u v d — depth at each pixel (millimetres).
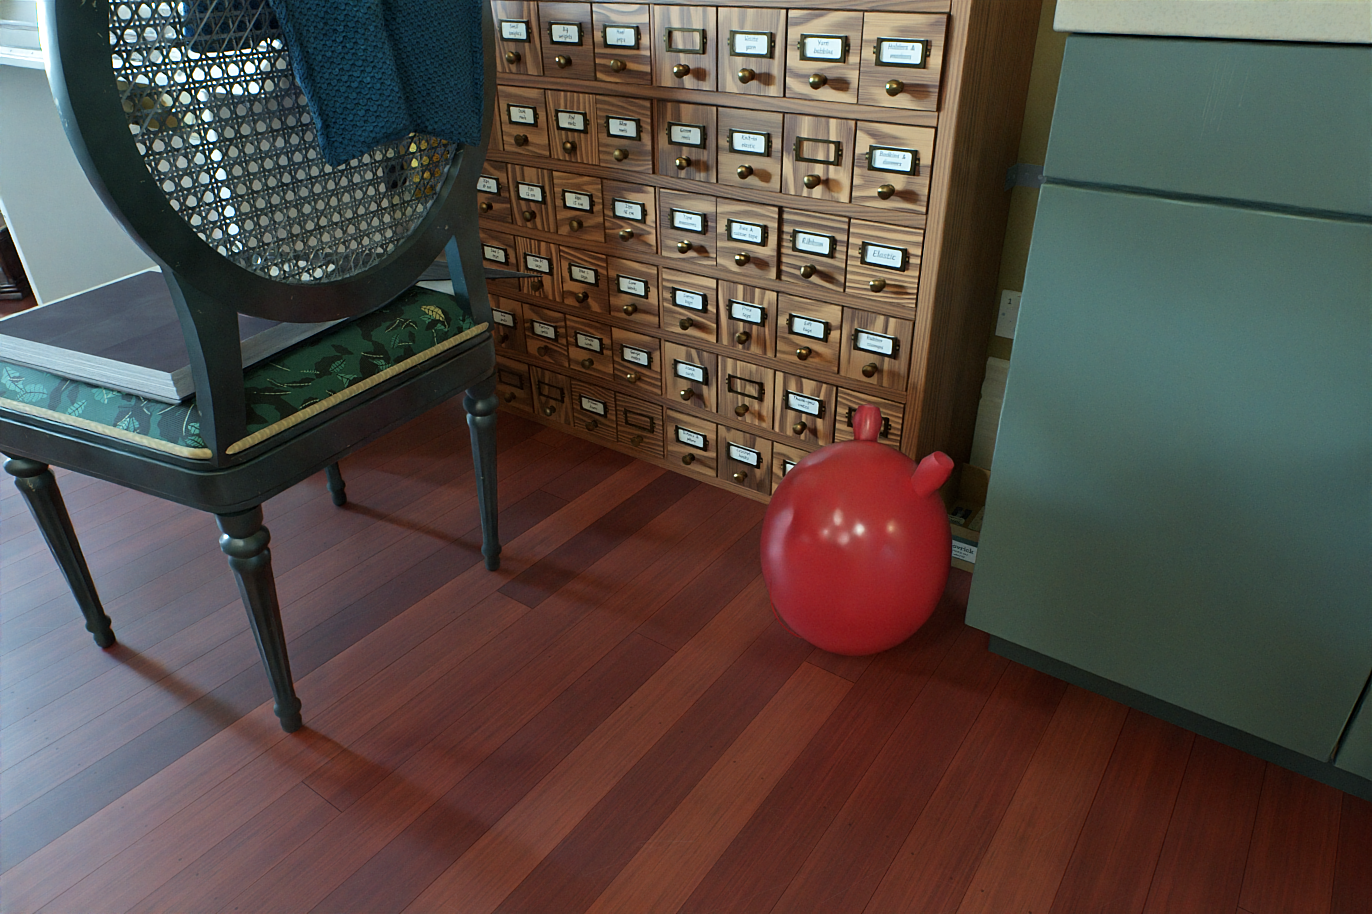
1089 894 916
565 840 978
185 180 2142
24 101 2078
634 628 1279
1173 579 964
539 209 1579
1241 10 723
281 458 942
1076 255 885
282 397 945
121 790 1042
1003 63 1180
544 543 1463
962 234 1236
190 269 802
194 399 908
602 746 1092
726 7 1219
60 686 1190
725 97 1277
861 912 902
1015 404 986
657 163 1393
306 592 1358
